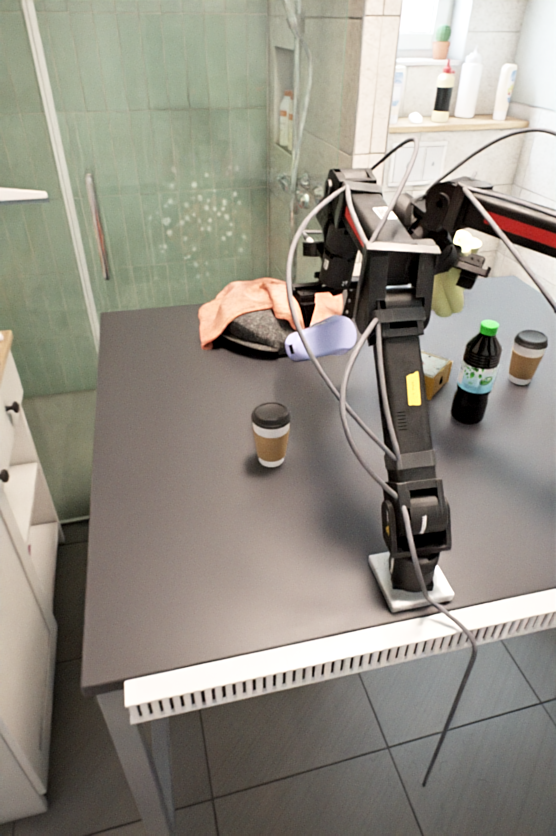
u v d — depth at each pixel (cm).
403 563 71.6
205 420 107.0
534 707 150.7
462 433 104.3
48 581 169.8
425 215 85.4
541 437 103.5
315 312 128.6
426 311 71.2
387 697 152.7
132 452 99.1
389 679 156.8
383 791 134.2
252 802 132.2
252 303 125.1
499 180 245.5
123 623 71.4
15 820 128.9
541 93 225.0
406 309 70.0
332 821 129.2
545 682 156.4
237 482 93.0
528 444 101.8
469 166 238.2
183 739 143.5
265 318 124.1
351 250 90.4
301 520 86.1
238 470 95.4
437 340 134.0
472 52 230.8
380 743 143.0
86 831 127.2
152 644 69.1
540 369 123.4
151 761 85.0
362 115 144.0
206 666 67.1
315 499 89.9
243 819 129.3
